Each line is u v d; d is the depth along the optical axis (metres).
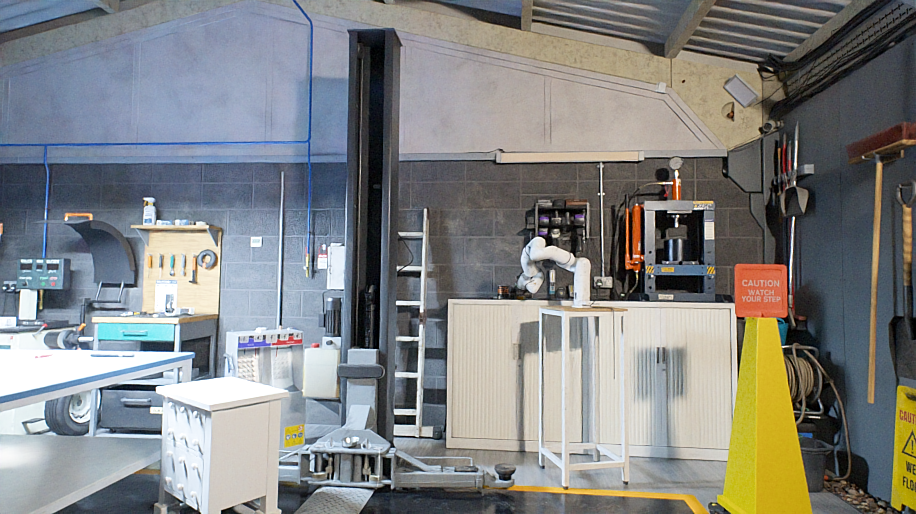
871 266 3.058
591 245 4.247
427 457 3.269
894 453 2.771
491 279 4.312
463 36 4.416
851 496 2.985
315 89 4.546
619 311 3.211
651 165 4.235
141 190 4.647
